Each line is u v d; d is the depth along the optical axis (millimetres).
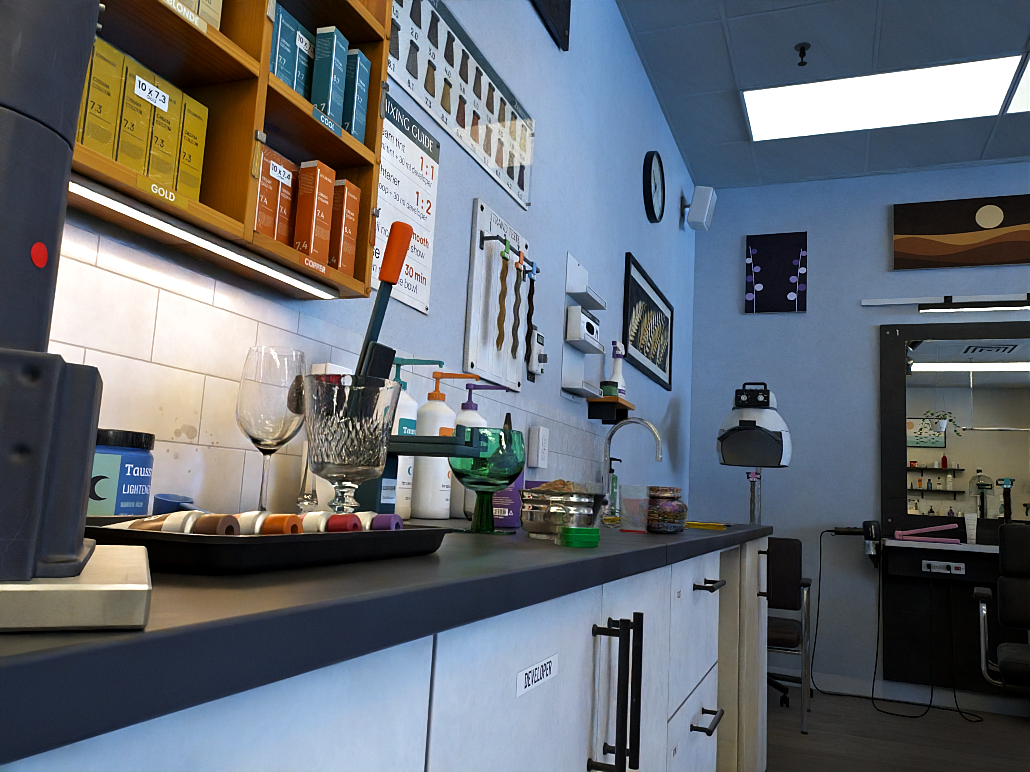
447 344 1912
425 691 490
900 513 4588
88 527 456
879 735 3732
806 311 4924
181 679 285
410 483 1458
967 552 4296
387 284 1054
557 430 2644
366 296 1330
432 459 1584
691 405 5114
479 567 579
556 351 2659
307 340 1393
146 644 271
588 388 3004
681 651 1300
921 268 4733
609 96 3273
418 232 1769
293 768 371
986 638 2919
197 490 1155
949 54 3630
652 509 1472
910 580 4523
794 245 5005
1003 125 4248
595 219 3088
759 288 5041
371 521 668
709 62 3783
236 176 1073
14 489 269
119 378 1030
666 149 4371
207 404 1173
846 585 4657
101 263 1005
